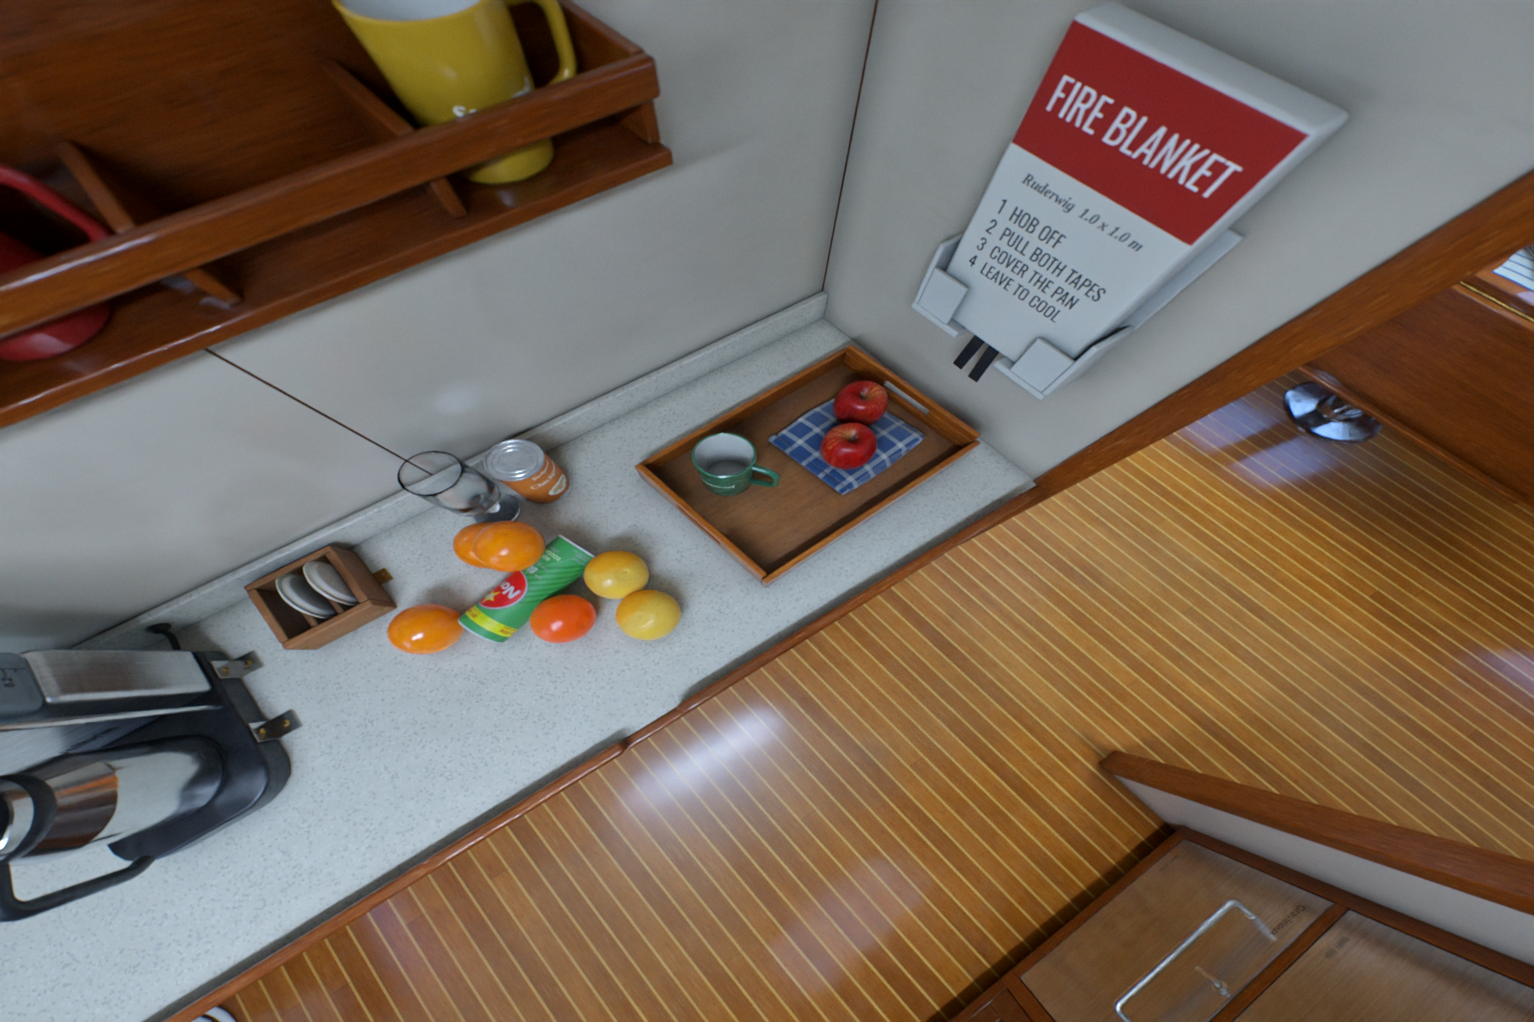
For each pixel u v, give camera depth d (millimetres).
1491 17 256
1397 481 1753
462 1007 1243
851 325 835
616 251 545
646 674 668
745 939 1293
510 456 665
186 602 643
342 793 618
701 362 793
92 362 293
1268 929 964
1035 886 1336
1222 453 1788
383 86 324
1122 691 1508
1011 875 1344
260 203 264
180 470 495
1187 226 370
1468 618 1588
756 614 697
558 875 1340
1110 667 1531
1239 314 425
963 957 1282
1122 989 1014
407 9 292
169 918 574
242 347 428
